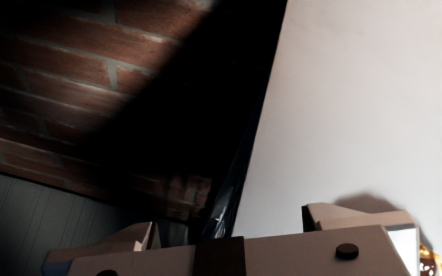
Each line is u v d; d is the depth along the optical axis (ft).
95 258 0.601
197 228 3.949
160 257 0.587
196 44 1.844
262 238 0.600
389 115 1.182
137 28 1.840
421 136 1.175
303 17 1.231
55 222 3.851
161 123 2.496
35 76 2.354
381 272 0.517
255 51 1.801
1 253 3.752
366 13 1.252
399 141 1.166
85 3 1.794
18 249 3.772
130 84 2.217
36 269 3.746
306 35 1.219
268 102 1.161
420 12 1.269
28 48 2.152
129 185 3.488
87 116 2.631
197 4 1.661
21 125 2.960
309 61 1.200
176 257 0.584
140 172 3.177
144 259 0.587
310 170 1.126
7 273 3.718
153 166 3.042
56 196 3.905
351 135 1.159
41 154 3.309
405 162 1.153
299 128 1.151
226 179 2.646
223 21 1.696
